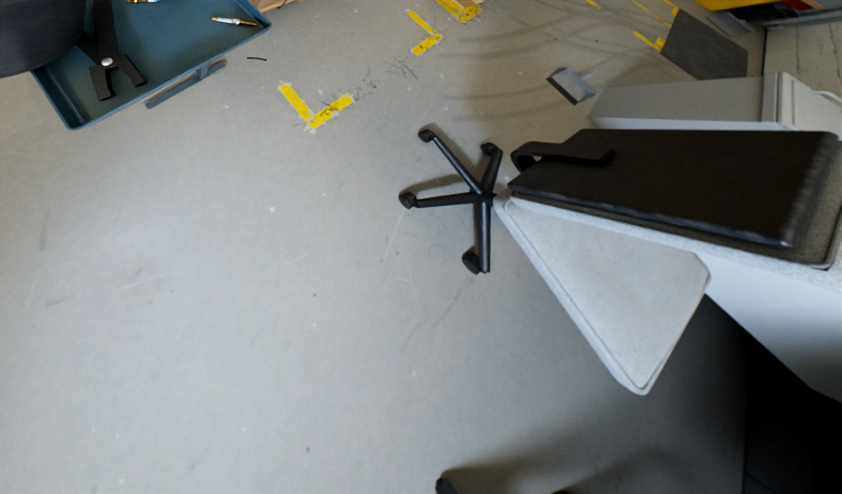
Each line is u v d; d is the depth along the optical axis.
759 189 0.432
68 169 0.866
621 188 0.535
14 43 0.259
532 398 0.808
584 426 0.800
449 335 0.845
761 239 0.369
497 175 1.150
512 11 1.751
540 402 0.807
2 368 0.645
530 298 0.941
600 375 0.870
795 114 0.949
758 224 0.382
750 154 0.506
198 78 1.077
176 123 1.000
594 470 0.757
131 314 0.732
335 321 0.808
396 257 0.923
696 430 0.847
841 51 1.823
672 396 0.879
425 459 0.705
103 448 0.617
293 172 0.995
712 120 1.060
